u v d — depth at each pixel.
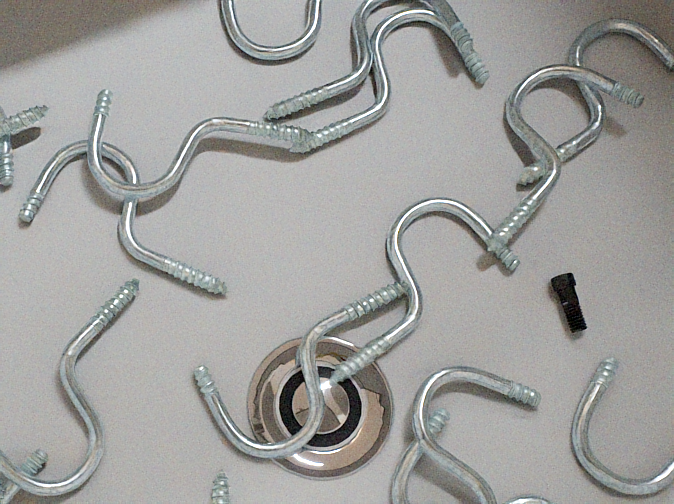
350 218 0.481
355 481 0.445
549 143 0.490
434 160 0.489
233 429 0.446
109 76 0.508
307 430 0.444
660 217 0.477
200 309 0.470
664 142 0.488
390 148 0.491
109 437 0.454
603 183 0.483
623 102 0.495
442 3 0.499
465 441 0.448
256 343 0.464
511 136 0.491
